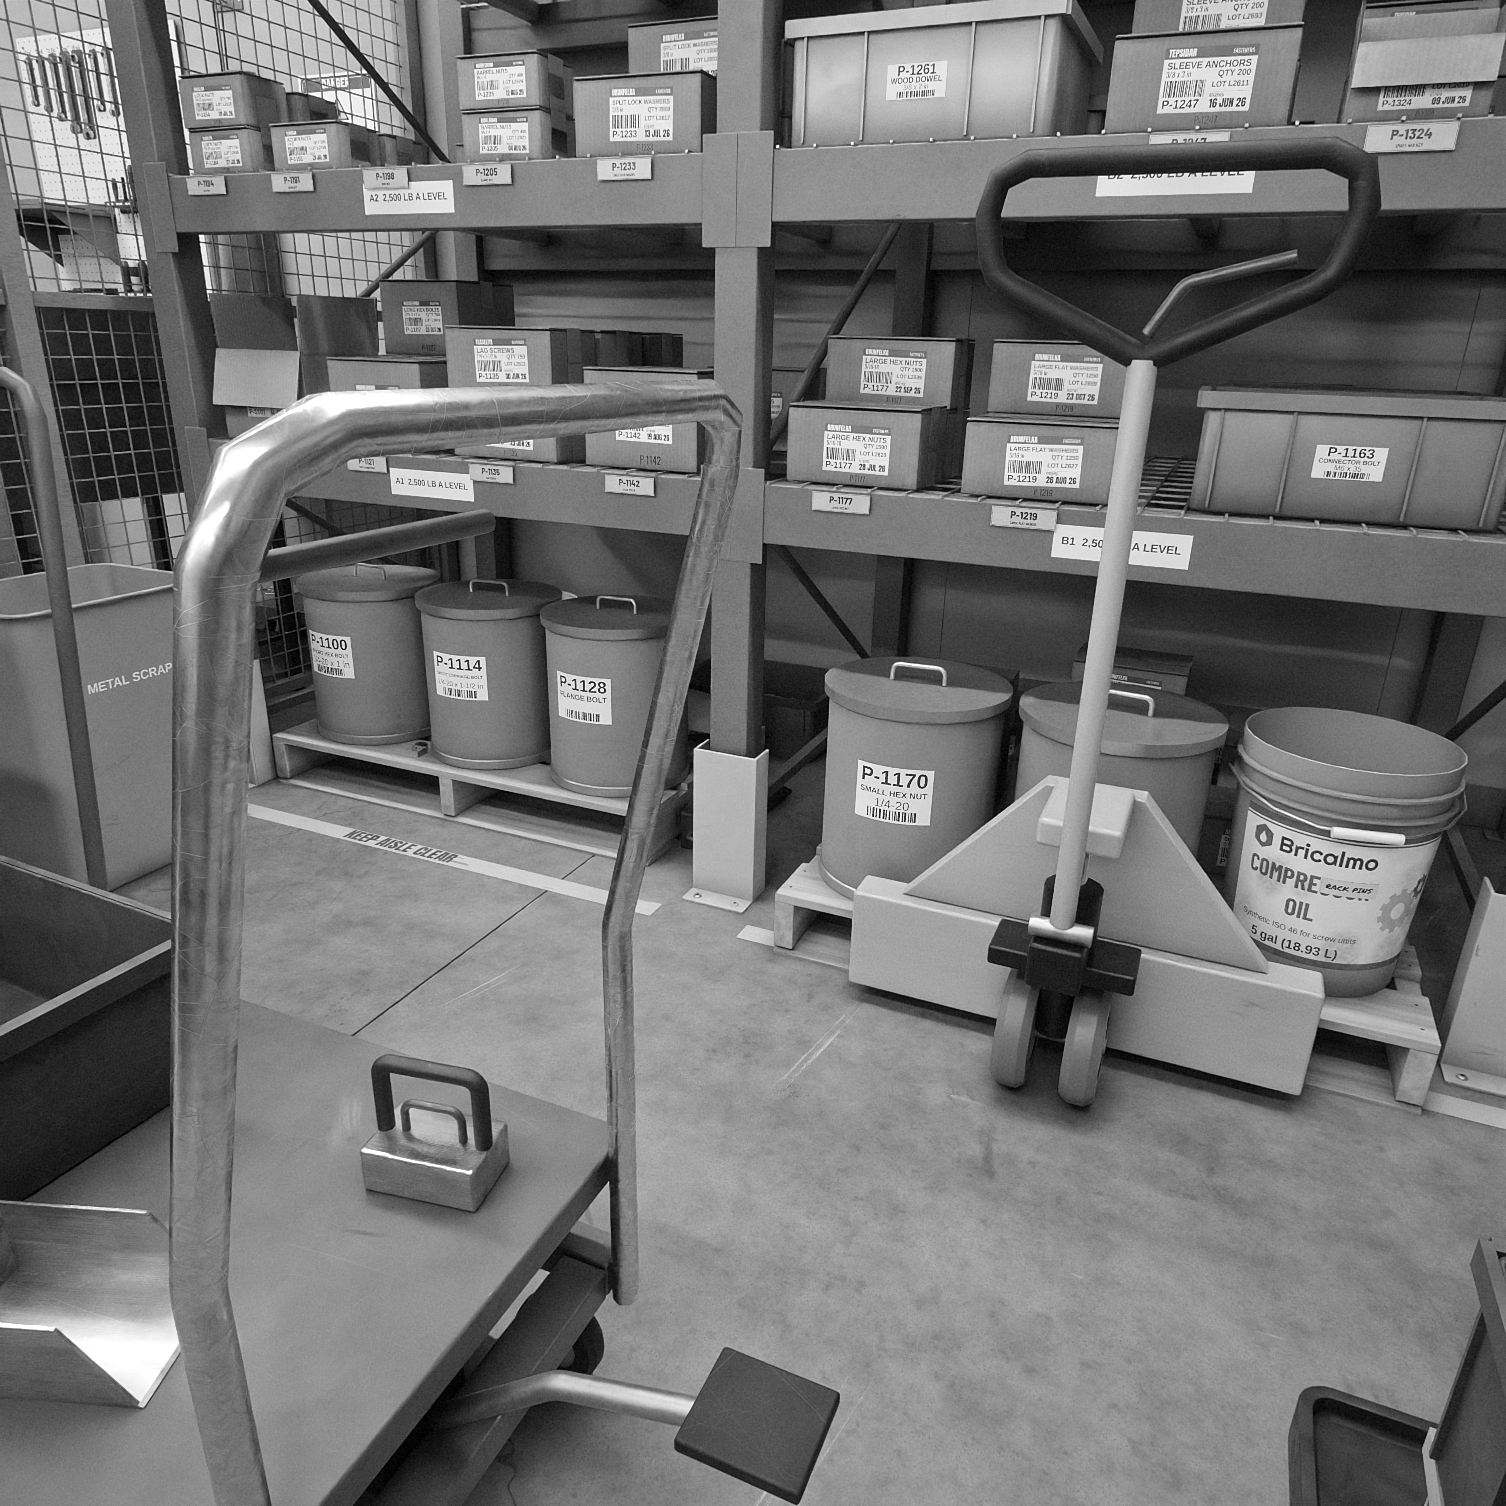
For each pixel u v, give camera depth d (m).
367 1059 1.130
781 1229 1.317
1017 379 1.808
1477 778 2.498
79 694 1.505
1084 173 1.105
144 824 2.097
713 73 1.843
